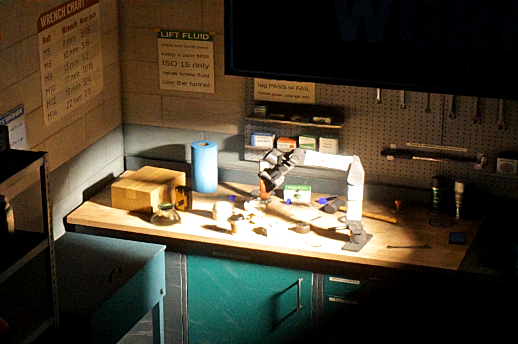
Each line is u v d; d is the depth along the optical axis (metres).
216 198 6.446
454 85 2.779
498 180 6.072
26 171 4.947
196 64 6.488
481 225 6.030
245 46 2.935
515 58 2.707
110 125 6.655
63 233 6.342
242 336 6.197
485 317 5.669
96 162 6.566
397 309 5.822
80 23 6.201
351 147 6.300
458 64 2.759
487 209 6.151
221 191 6.530
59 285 5.639
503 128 5.927
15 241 5.154
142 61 6.605
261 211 6.156
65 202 6.316
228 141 6.579
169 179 6.376
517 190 6.081
